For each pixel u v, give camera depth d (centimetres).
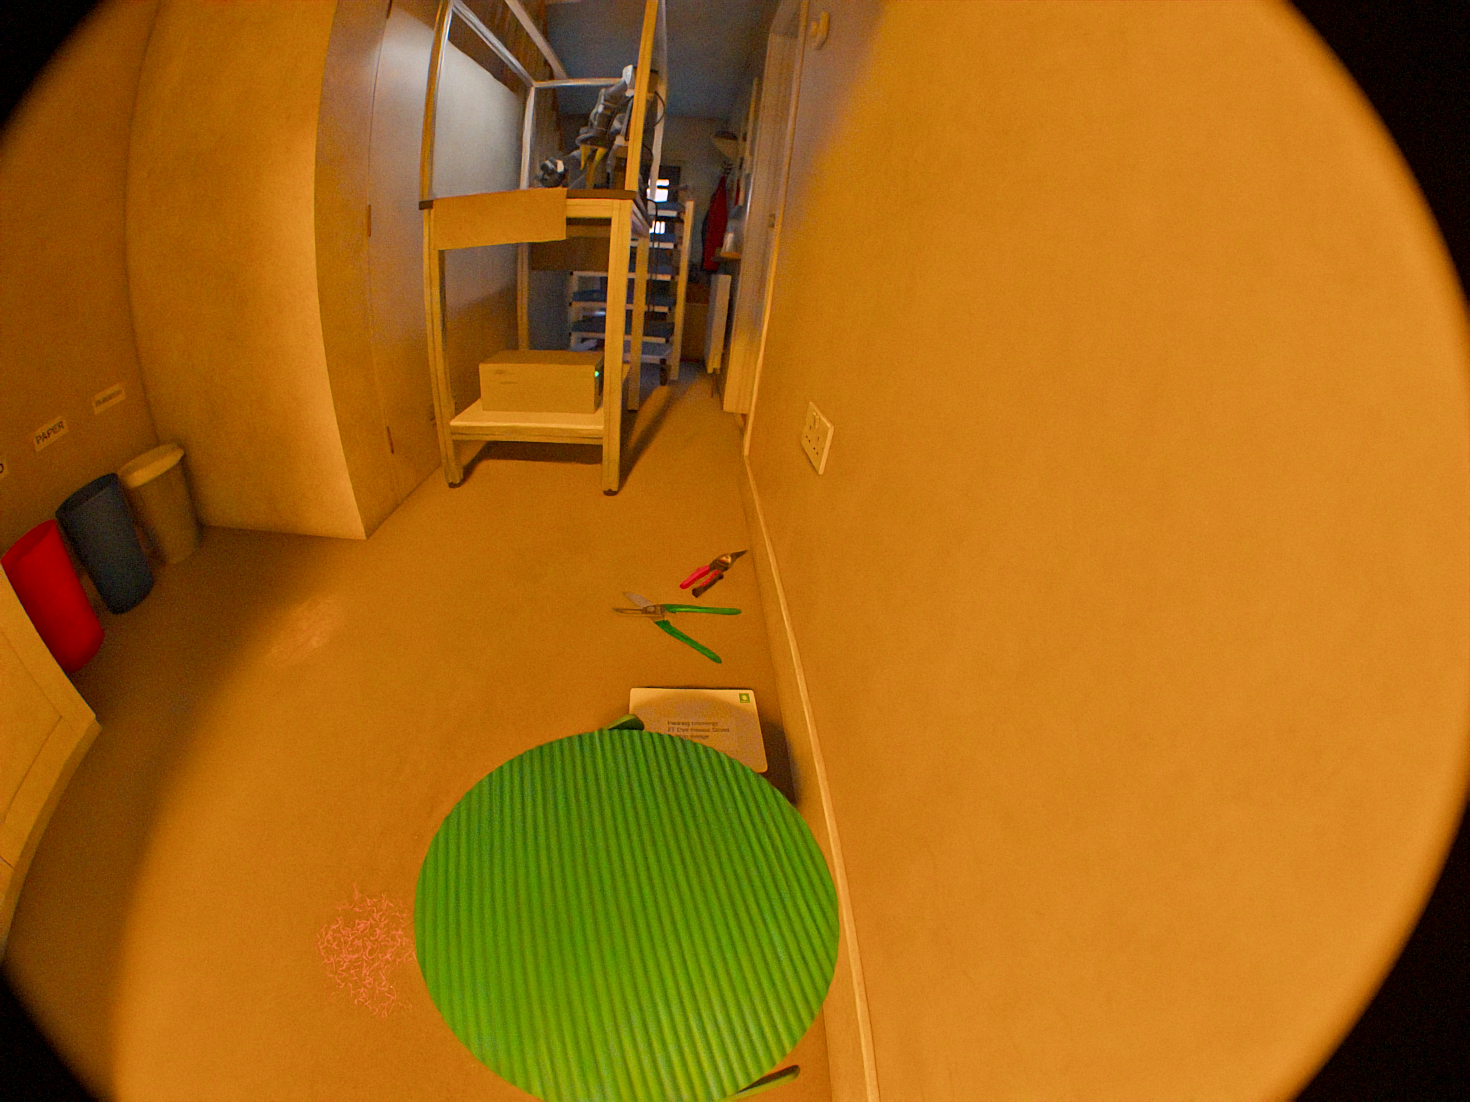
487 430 132.9
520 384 136.0
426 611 95.1
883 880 39.6
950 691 35.6
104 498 58.6
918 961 29.3
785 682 82.9
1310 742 6.4
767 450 123.7
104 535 59.9
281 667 73.8
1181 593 15.2
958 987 23.2
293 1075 18.5
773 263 121.2
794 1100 30.1
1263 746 8.9
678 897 28.0
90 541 55.7
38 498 42.2
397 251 101.9
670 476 164.4
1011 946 20.2
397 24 54.9
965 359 35.6
